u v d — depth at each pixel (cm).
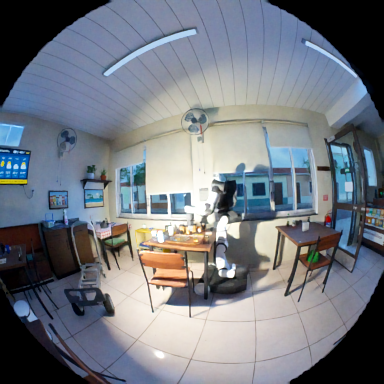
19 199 65.8
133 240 258.5
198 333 73.2
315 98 91.9
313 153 140.5
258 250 179.4
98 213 251.7
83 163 210.7
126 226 227.0
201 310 106.8
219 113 193.6
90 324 55.9
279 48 41.5
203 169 206.4
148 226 243.3
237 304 107.6
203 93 157.9
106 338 47.4
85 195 217.4
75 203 193.1
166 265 99.4
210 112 198.6
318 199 141.0
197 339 65.6
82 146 202.1
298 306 66.6
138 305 110.2
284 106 151.6
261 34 32.5
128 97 145.7
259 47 53.2
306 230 114.8
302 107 133.0
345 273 53.4
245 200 190.7
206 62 94.5
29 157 77.2
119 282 151.5
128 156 252.5
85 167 216.8
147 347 51.8
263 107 166.7
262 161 171.8
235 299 117.2
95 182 246.1
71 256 137.8
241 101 169.7
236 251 191.4
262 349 36.4
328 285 63.4
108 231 191.0
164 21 30.7
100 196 258.5
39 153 102.4
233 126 183.4
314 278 94.1
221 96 163.0
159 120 231.8
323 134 125.7
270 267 168.6
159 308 109.8
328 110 96.7
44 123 94.9
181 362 38.5
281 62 62.2
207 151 203.3
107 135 250.2
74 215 188.6
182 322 89.2
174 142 216.9
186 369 30.6
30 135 70.8
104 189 272.8
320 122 124.3
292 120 149.7
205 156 204.7
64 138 140.0
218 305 112.0
